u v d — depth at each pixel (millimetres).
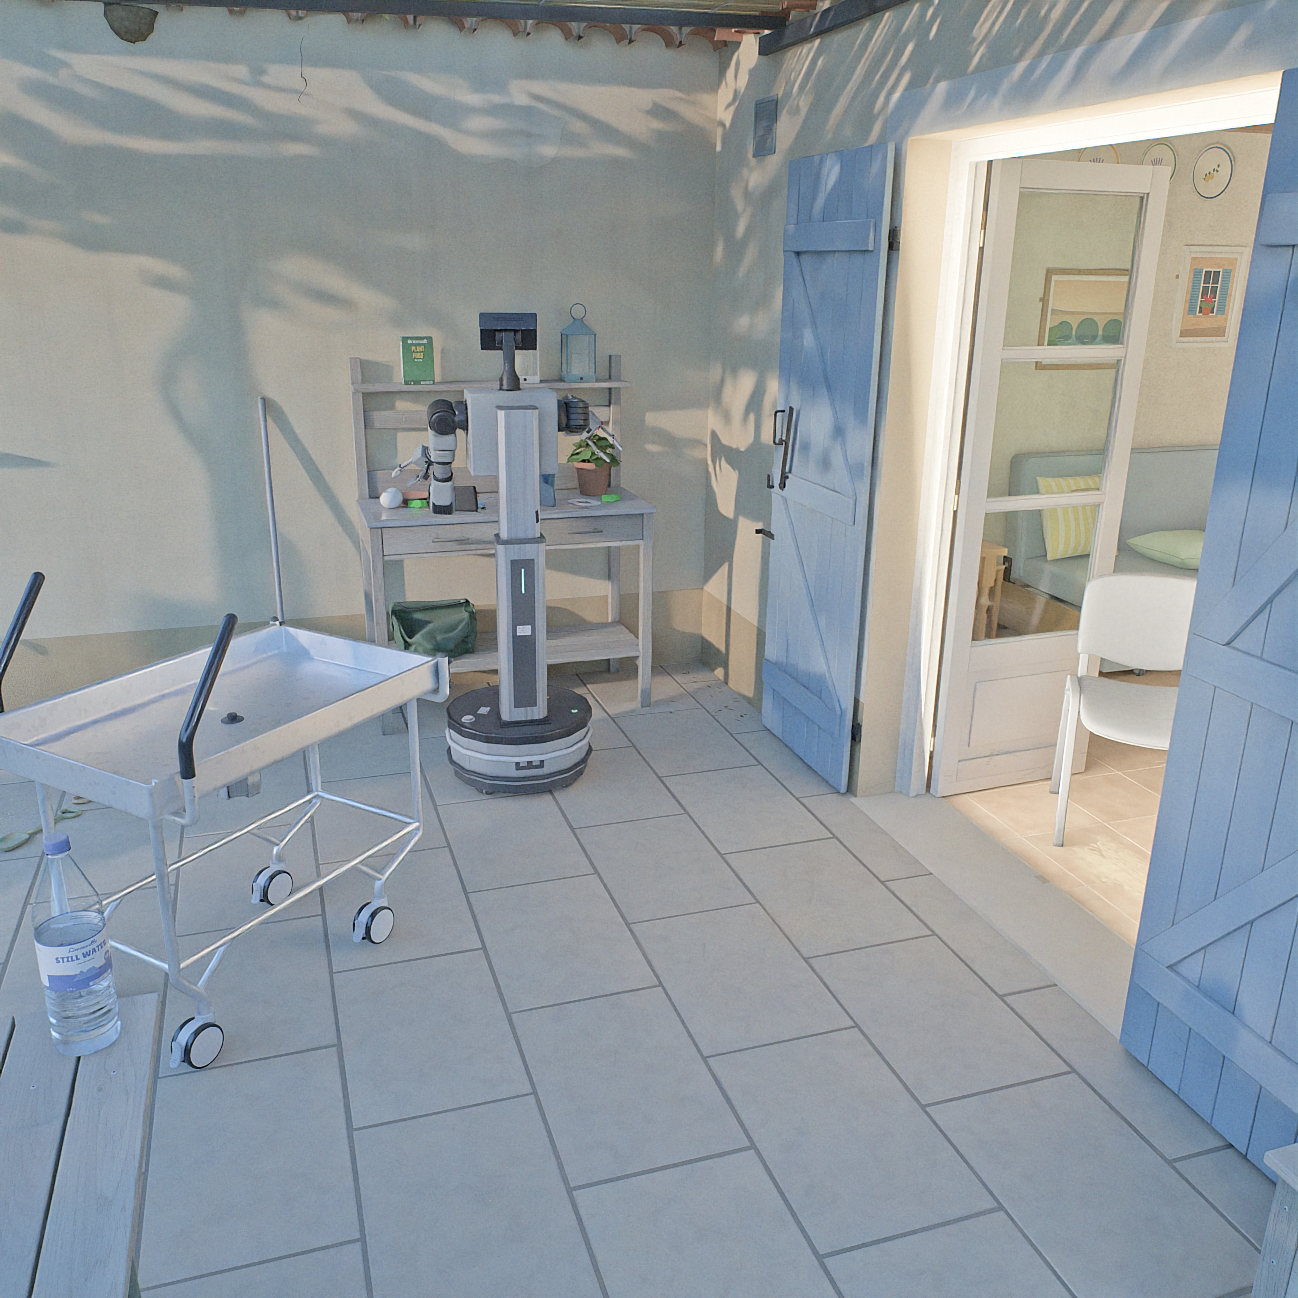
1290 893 2237
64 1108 1492
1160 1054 2648
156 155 4166
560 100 4537
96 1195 1354
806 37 3898
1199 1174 2405
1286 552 2178
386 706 2928
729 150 4656
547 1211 2289
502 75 4444
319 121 4296
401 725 4674
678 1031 2833
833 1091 2632
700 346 5017
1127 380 3836
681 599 5354
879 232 3507
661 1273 2152
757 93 4363
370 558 4374
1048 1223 2276
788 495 4225
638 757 4404
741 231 4612
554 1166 2404
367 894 3426
